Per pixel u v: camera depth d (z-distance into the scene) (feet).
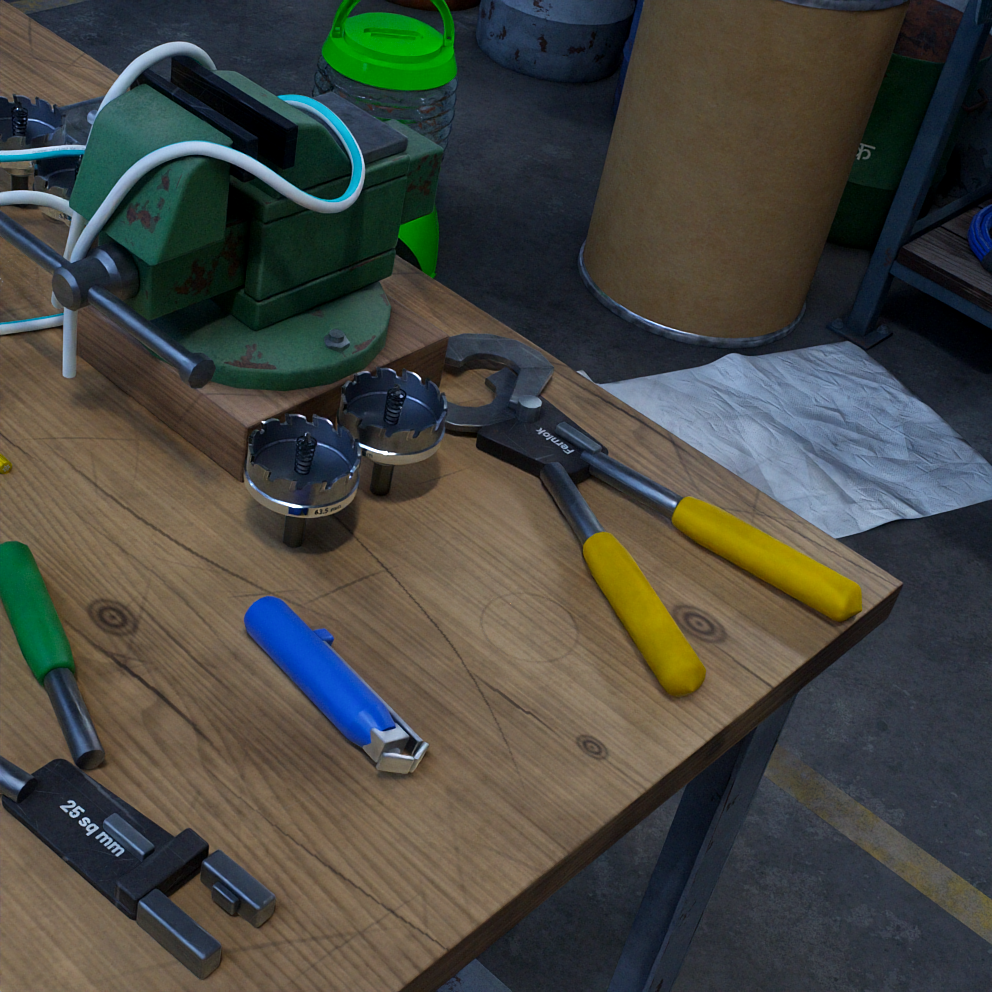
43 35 4.581
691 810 3.969
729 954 6.022
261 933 2.439
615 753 2.841
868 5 8.015
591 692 2.947
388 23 8.634
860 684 7.274
